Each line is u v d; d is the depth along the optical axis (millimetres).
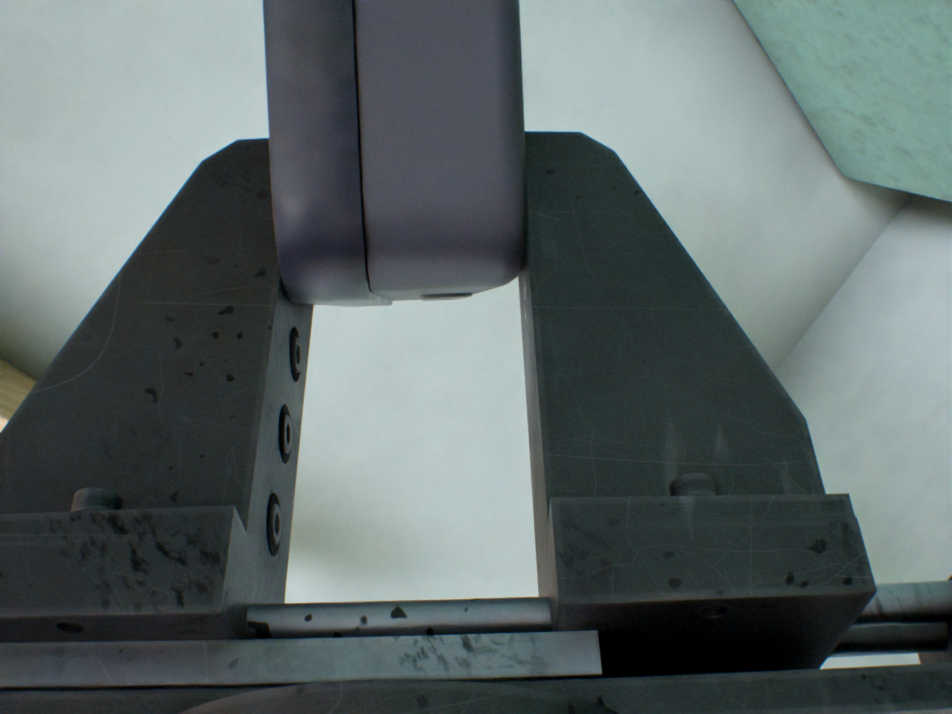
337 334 400
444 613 114
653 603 103
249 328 133
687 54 438
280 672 105
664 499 110
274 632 113
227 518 108
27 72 314
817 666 121
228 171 152
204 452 121
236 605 109
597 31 412
